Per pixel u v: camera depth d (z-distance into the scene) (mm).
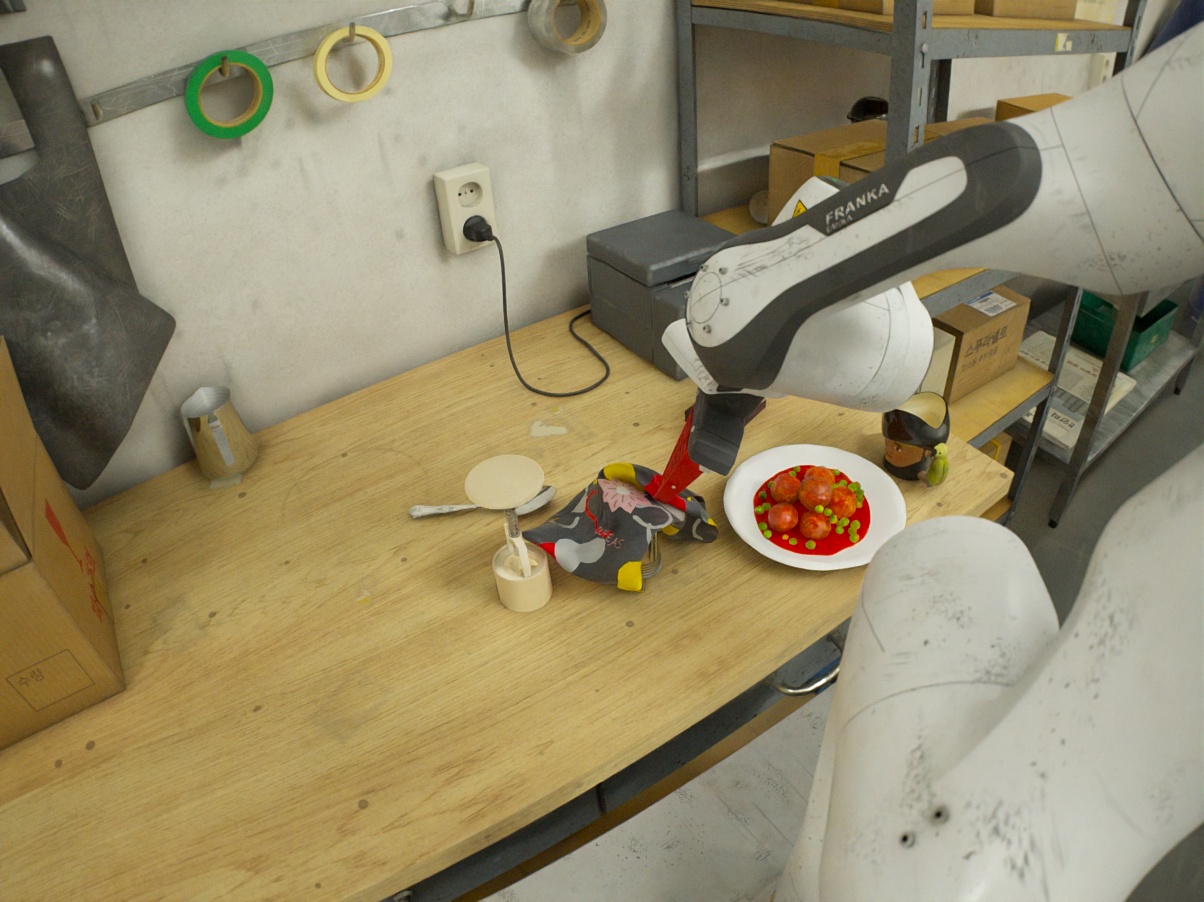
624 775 727
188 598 793
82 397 769
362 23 855
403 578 809
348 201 981
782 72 1281
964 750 227
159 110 766
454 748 638
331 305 1044
